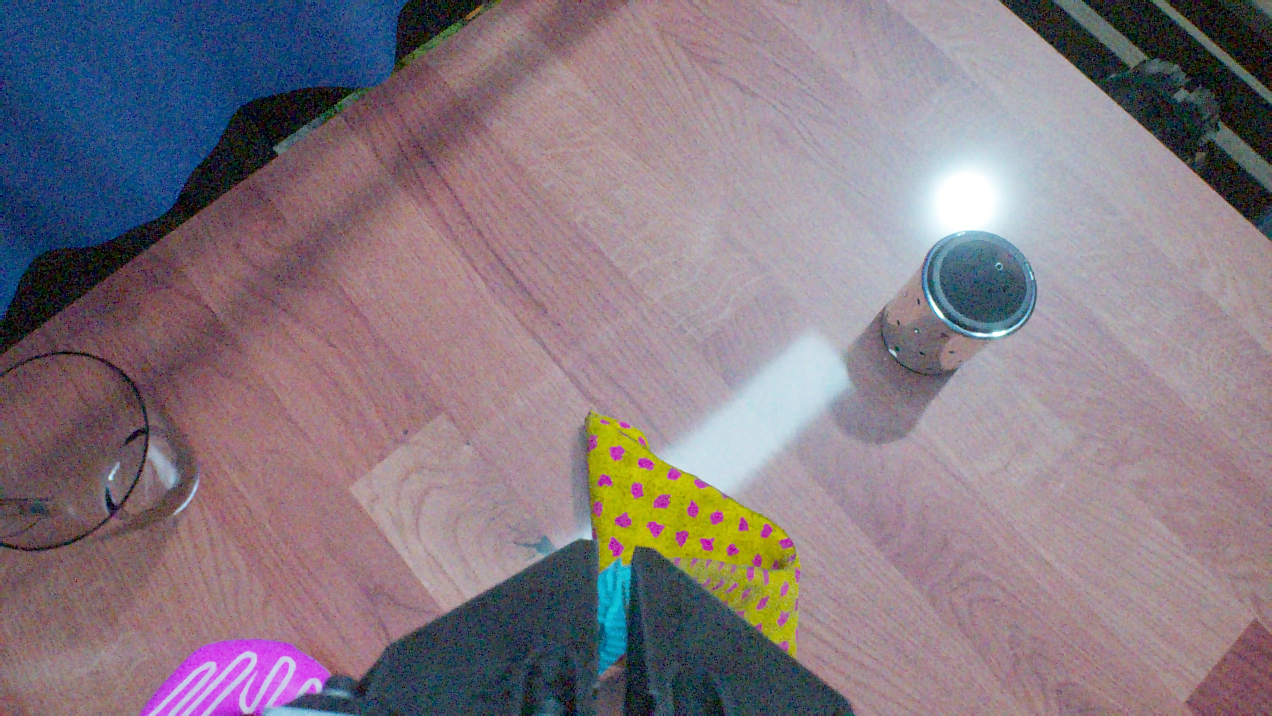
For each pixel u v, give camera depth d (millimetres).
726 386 431
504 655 124
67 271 713
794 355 437
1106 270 455
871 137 475
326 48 443
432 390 427
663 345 437
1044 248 458
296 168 462
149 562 399
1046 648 397
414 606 397
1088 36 1252
